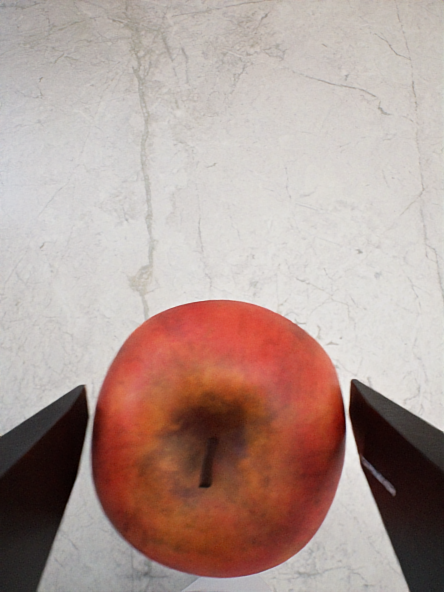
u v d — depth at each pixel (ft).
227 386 0.350
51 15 1.495
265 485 0.338
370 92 1.316
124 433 0.353
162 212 1.245
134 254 1.213
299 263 1.174
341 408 0.383
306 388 0.358
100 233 1.239
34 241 1.246
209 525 0.335
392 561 0.959
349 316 1.124
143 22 1.456
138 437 0.349
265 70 1.365
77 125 1.352
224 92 1.351
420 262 1.152
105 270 1.205
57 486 0.337
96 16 1.479
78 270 1.210
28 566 0.300
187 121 1.329
